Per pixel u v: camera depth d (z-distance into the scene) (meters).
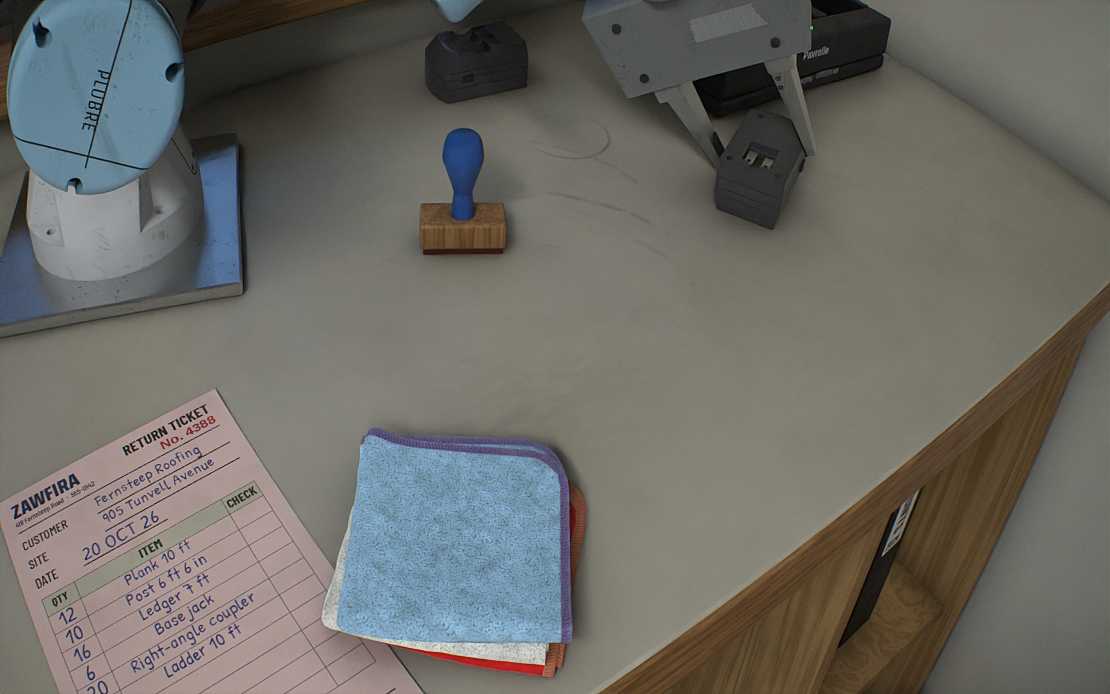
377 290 0.557
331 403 0.485
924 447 0.496
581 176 0.668
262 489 0.438
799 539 0.442
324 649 0.378
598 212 0.636
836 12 0.881
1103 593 0.845
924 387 0.530
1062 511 0.874
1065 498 0.867
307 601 0.395
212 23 0.666
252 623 0.383
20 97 0.346
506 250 0.596
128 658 0.361
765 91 0.767
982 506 0.936
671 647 0.396
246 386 0.489
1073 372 0.825
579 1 0.936
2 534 0.397
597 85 0.779
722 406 0.506
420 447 0.437
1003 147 0.779
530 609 0.376
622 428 0.489
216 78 0.732
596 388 0.509
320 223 0.603
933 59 0.868
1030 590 0.934
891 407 0.516
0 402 0.460
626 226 0.626
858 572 0.633
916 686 1.091
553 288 0.571
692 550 0.434
